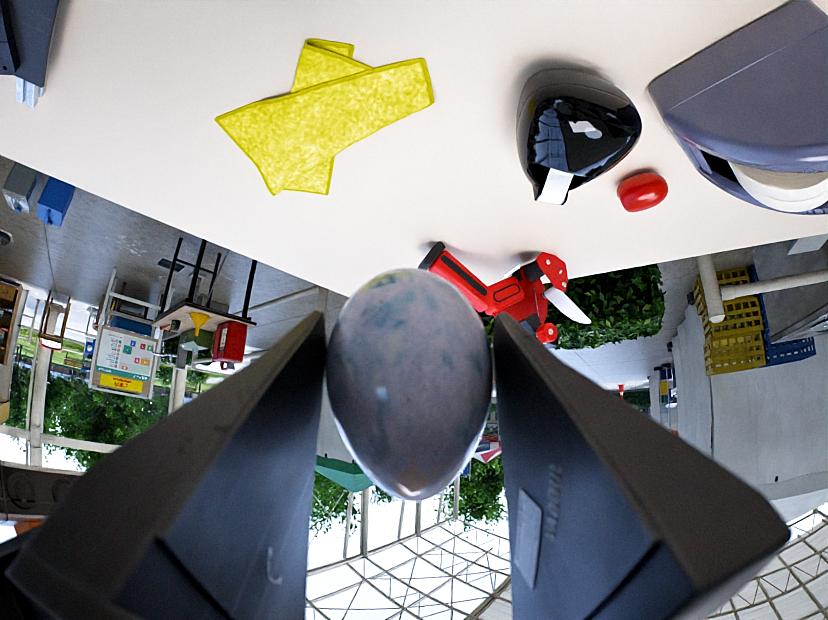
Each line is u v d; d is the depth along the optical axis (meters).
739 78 0.147
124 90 0.226
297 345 0.070
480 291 0.563
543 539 0.053
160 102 0.256
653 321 1.035
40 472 0.077
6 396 2.859
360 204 0.469
